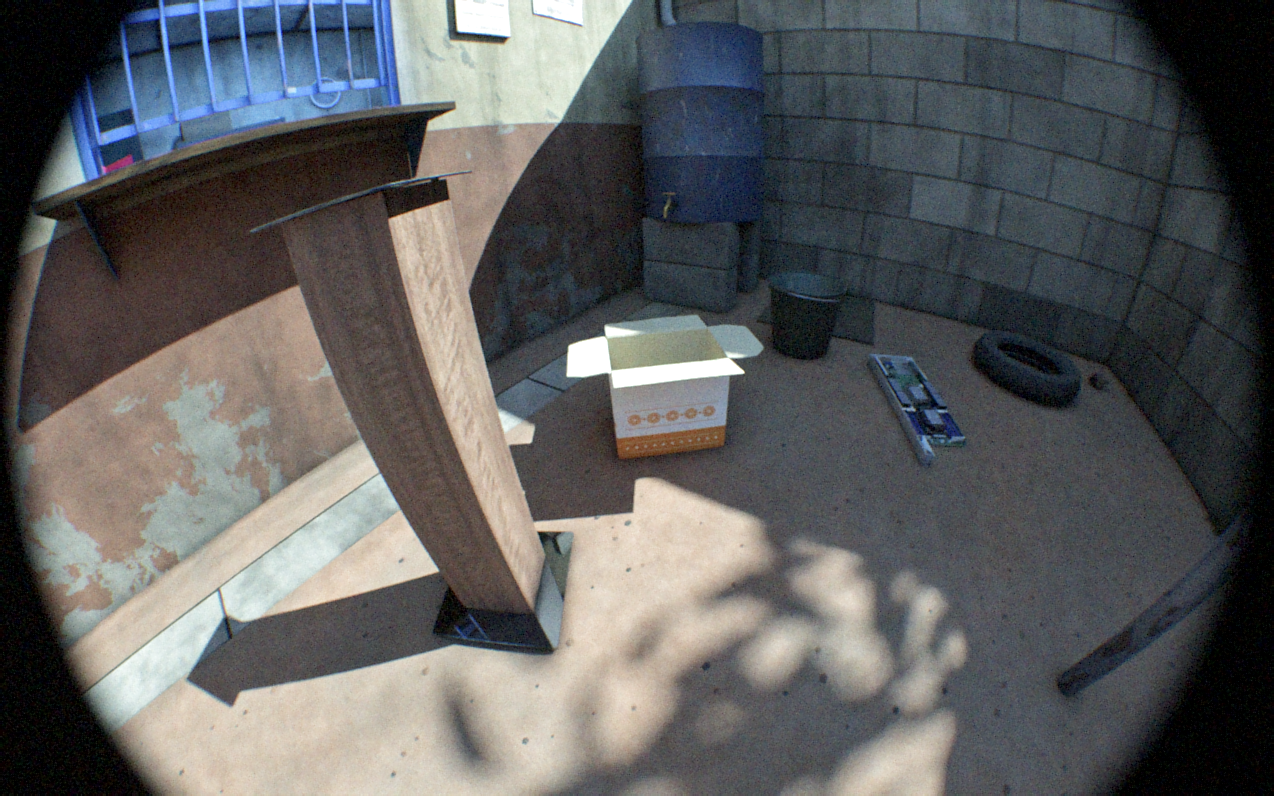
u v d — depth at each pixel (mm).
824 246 1981
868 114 1503
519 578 611
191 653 475
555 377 1434
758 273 2121
